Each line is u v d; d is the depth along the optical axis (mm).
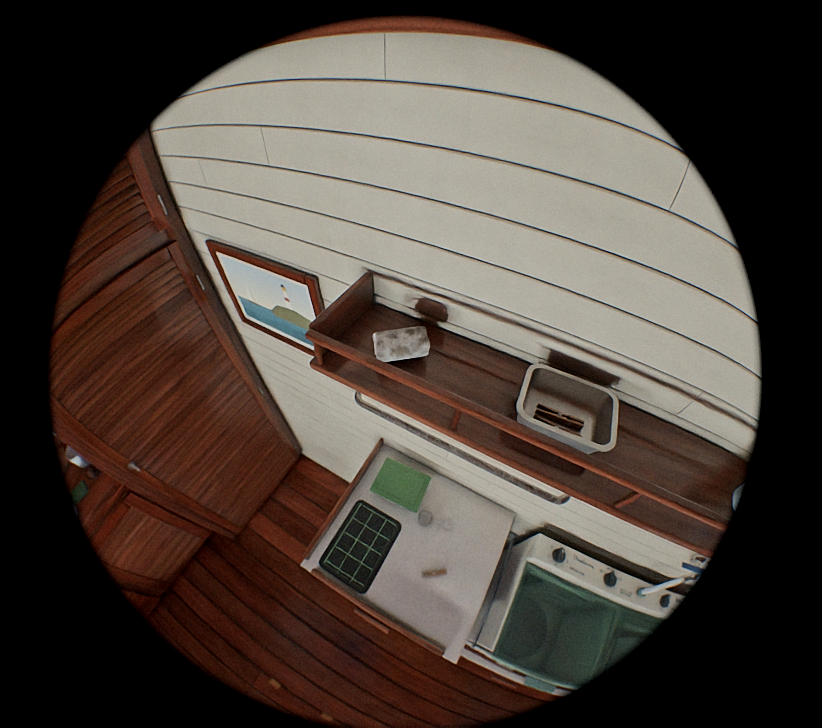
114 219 605
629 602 793
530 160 331
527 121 304
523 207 373
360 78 348
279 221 607
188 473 1138
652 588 754
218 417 1184
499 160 351
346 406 1101
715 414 414
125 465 870
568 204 344
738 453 427
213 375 1088
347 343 562
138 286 734
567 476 417
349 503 1026
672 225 298
